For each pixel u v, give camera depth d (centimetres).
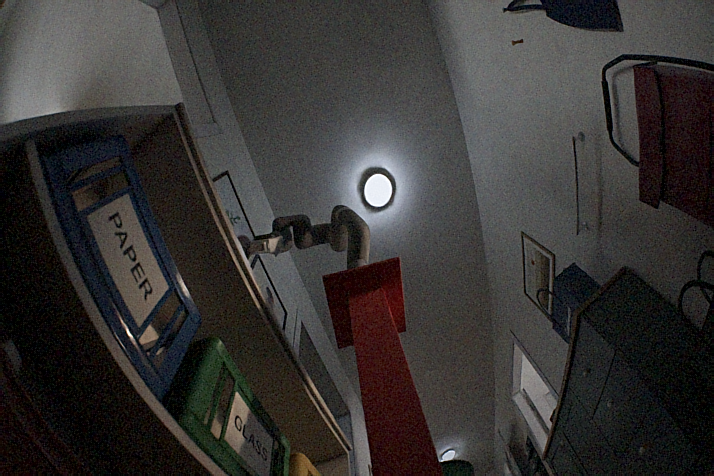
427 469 31.8
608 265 94.0
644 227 65.8
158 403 28.1
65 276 19.8
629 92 55.7
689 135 22.9
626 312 67.1
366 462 233.7
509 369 261.1
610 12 46.3
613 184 80.0
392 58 197.0
